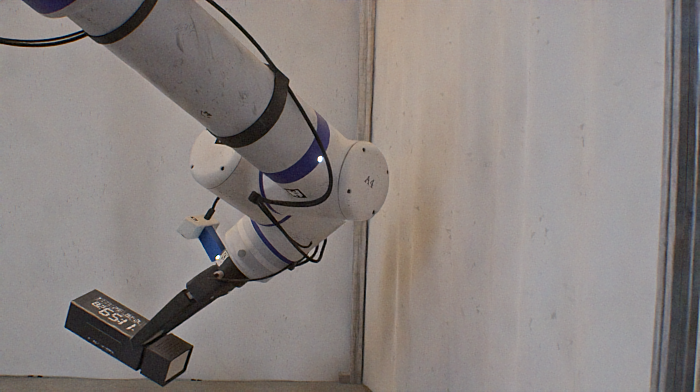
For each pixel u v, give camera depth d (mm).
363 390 1807
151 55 1048
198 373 1848
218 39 1091
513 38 998
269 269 1486
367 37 1828
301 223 1441
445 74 1320
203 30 1072
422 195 1396
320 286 1862
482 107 1129
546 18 889
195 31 1063
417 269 1410
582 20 826
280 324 1865
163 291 1845
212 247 1526
